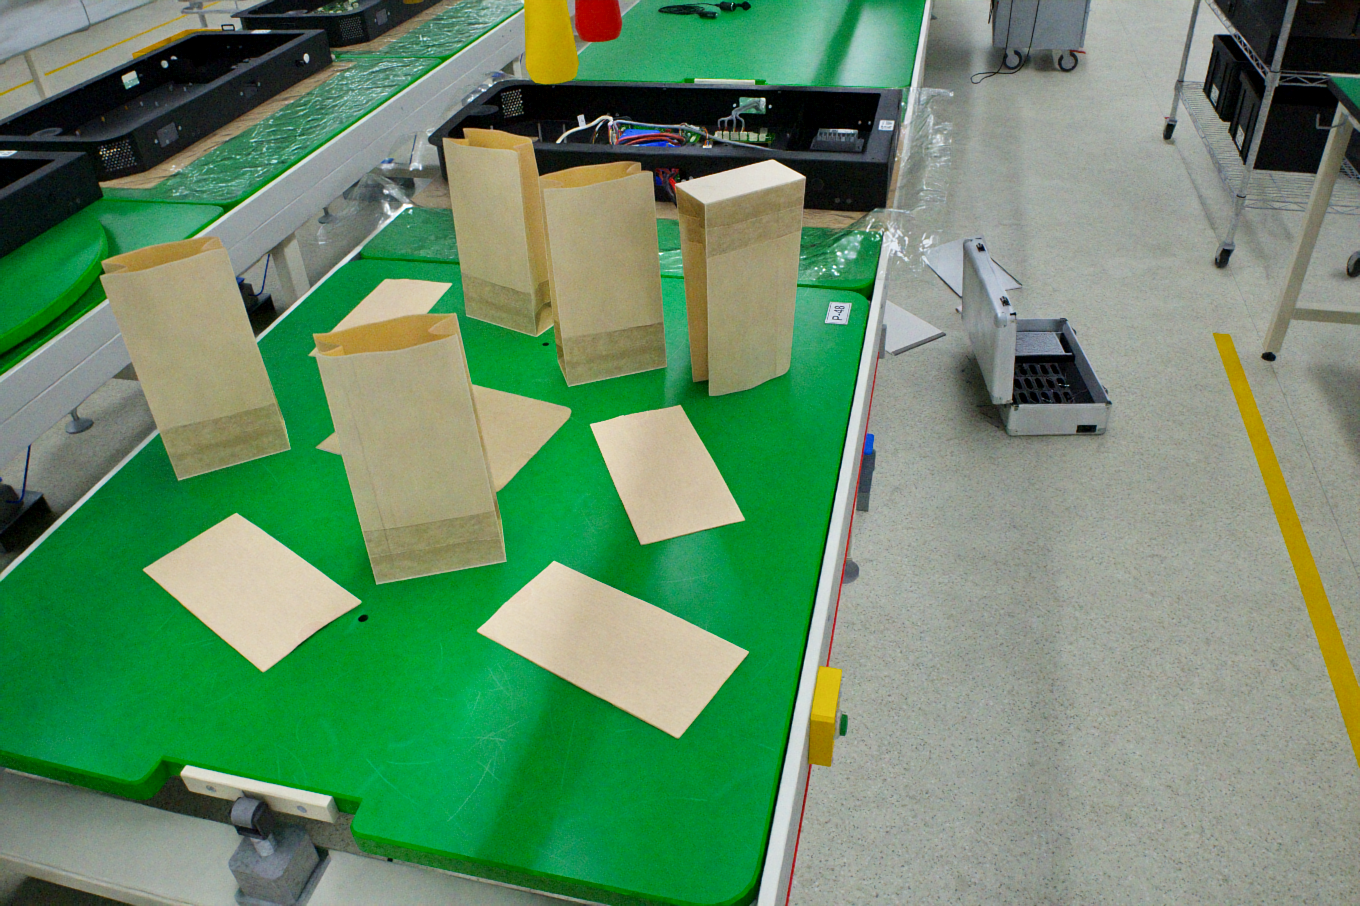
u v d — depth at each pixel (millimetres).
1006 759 1864
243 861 964
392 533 1128
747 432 1366
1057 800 1787
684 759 947
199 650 1089
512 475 1314
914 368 2961
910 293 3331
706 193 1278
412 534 1133
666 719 982
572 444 1364
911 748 1896
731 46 2919
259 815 931
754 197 1283
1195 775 1810
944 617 2161
